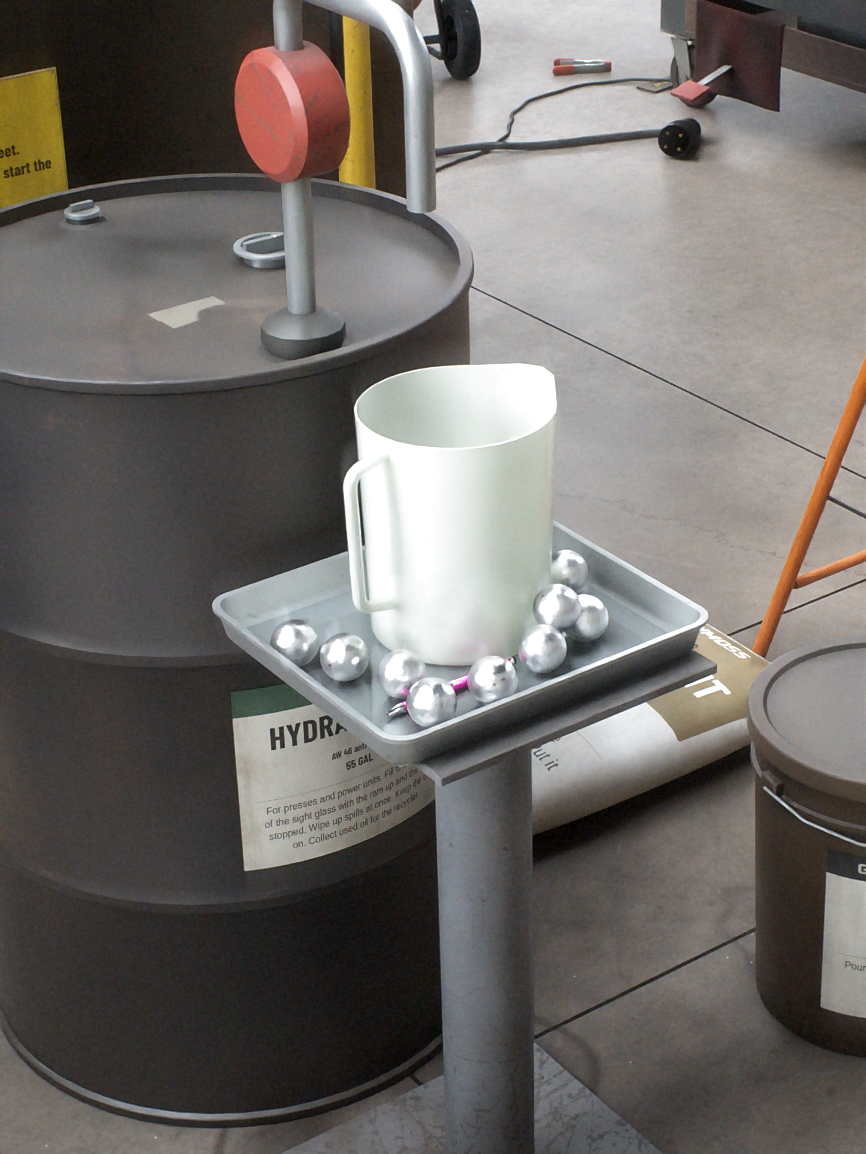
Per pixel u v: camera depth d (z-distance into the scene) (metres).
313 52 2.054
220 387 2.105
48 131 2.797
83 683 2.273
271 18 3.239
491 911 2.174
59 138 2.809
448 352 2.281
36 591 2.245
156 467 2.143
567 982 2.716
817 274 4.680
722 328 4.445
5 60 4.018
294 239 2.133
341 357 2.141
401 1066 2.570
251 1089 2.495
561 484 3.871
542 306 4.568
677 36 5.604
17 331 2.254
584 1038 2.626
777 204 5.052
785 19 5.623
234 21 3.326
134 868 2.365
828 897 2.492
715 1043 2.613
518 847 2.156
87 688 2.274
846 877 2.467
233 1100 2.500
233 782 2.310
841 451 3.057
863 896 2.471
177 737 2.281
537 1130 2.478
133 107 3.668
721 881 2.882
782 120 5.574
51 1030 2.543
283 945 2.415
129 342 2.222
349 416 2.181
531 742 1.955
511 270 4.744
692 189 5.153
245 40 3.316
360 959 2.467
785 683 2.575
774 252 4.796
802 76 5.890
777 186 5.156
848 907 2.485
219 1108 2.505
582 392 4.199
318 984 2.454
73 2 3.734
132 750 2.295
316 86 2.035
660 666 2.055
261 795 2.322
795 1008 2.601
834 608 3.478
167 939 2.401
